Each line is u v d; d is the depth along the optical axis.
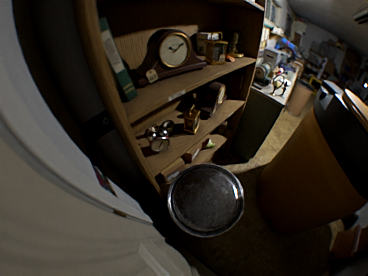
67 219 0.099
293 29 2.212
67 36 0.271
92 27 0.150
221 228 0.530
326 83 0.511
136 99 0.387
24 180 0.063
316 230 0.703
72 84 0.389
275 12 1.329
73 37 0.290
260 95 0.950
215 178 0.715
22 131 0.078
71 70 0.357
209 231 0.522
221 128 1.149
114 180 0.583
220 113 0.863
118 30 0.383
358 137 0.209
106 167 0.602
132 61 0.510
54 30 0.220
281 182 0.813
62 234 0.072
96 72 0.270
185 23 0.550
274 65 1.004
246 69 0.803
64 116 0.324
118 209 0.293
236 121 1.142
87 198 0.191
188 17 0.535
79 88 0.420
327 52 1.916
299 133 0.719
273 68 1.030
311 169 0.522
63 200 0.117
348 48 1.106
